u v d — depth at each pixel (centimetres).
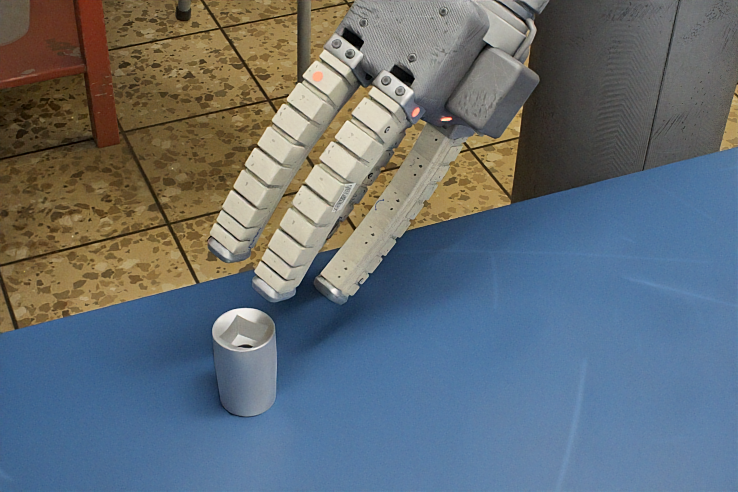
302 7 201.5
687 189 76.5
